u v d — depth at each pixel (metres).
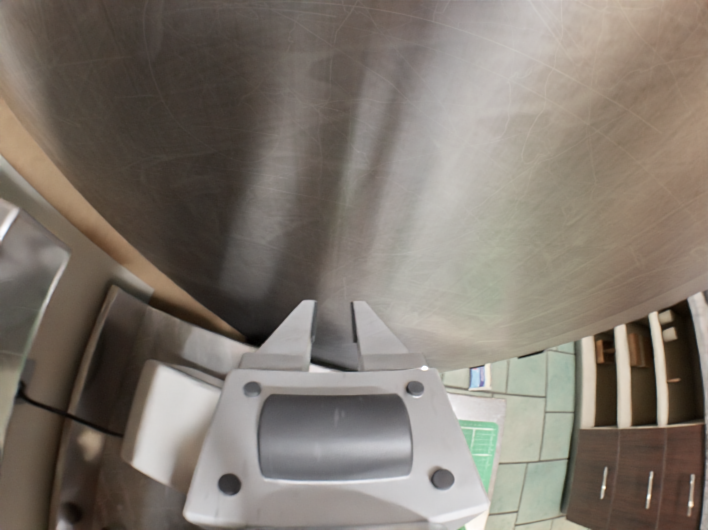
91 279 0.287
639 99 0.055
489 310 0.252
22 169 0.134
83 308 0.274
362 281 0.253
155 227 0.248
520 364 1.402
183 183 0.166
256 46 0.076
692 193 0.071
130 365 0.355
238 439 0.059
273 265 0.266
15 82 0.065
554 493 1.045
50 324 0.209
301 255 0.231
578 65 0.057
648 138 0.065
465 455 0.060
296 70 0.086
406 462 0.054
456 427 0.069
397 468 0.054
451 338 0.369
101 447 0.264
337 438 0.055
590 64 0.054
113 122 0.113
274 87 0.094
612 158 0.081
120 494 0.243
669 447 0.556
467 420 0.412
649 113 0.057
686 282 0.124
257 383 0.077
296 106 0.102
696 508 0.298
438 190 0.131
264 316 0.519
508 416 1.255
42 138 0.123
